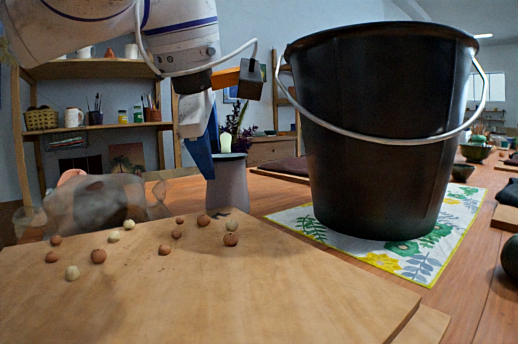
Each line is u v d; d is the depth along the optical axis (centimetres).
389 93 24.3
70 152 164.3
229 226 29.1
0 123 130.5
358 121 27.2
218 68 225.4
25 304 13.9
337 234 33.3
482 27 465.1
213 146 45.5
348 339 12.6
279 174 71.4
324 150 32.4
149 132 198.4
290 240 26.5
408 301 15.0
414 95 23.5
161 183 69.5
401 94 23.9
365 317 14.2
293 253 23.6
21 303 13.9
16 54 15.3
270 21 250.8
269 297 17.2
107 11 15.5
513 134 560.2
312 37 27.3
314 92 31.1
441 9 434.4
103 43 165.0
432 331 13.1
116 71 155.3
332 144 30.8
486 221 32.0
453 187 53.8
